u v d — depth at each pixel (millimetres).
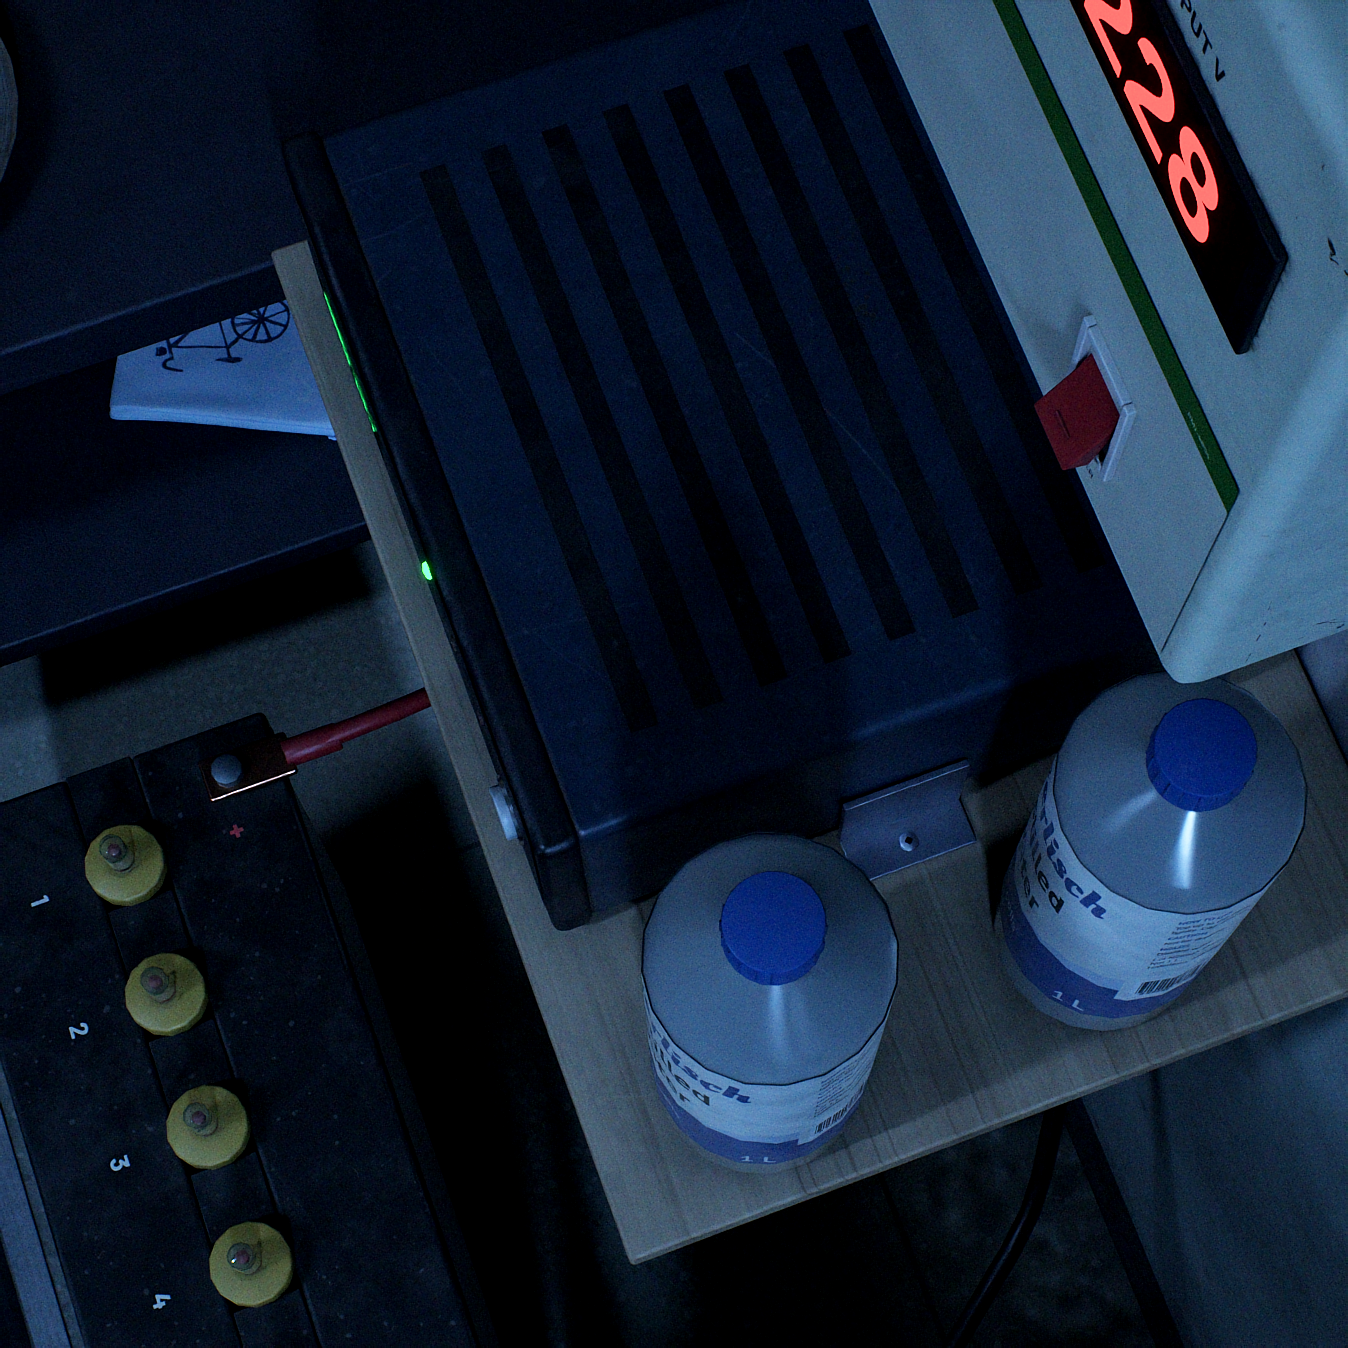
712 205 1036
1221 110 558
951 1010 1070
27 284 1264
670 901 898
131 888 1565
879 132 1045
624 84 1052
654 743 973
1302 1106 1349
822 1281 1952
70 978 1568
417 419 1009
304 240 1171
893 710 976
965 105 739
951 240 1031
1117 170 635
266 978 1567
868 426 1009
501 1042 2004
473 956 2023
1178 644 721
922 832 1088
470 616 985
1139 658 1007
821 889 933
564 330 1020
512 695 976
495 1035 2006
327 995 1564
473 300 1024
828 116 1047
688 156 1042
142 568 1733
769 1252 1958
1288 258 550
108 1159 1537
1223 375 612
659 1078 978
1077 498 1000
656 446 1007
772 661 981
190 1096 1529
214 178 1280
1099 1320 1943
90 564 1734
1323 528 643
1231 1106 1487
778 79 1052
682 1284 1951
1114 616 986
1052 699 1017
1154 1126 1694
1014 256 743
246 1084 1549
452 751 1102
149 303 1262
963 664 981
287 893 1582
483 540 996
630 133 1045
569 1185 1973
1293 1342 1535
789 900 826
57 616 1723
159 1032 1546
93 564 1734
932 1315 1943
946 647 983
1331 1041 1262
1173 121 577
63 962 1571
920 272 1027
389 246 1031
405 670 2090
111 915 1579
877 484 1002
